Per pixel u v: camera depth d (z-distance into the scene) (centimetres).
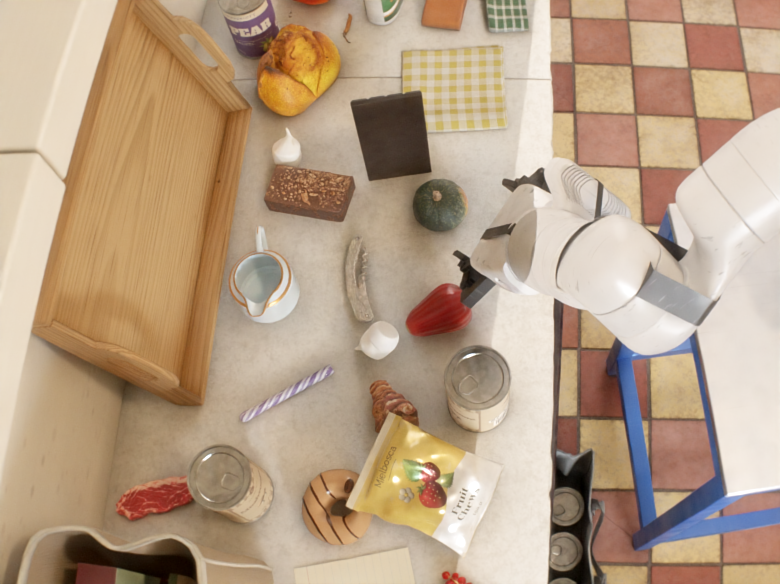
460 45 126.4
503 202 115.5
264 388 108.6
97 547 93.3
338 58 123.5
